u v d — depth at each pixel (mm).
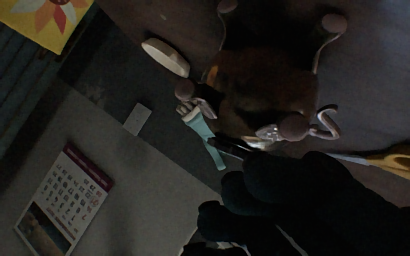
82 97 819
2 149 694
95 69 827
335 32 94
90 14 706
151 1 198
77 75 848
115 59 810
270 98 108
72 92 839
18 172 833
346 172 54
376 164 213
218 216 68
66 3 166
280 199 50
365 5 86
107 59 821
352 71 126
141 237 643
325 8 98
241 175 67
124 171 704
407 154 157
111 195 699
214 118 125
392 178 256
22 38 740
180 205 630
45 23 161
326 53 126
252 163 54
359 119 174
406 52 94
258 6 123
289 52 114
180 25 211
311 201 52
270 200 51
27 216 768
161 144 685
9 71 722
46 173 793
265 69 111
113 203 691
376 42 98
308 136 304
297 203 53
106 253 663
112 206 690
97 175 720
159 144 686
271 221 70
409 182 234
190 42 237
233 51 123
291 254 68
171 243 615
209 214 69
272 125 101
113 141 739
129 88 763
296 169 51
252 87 111
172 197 642
